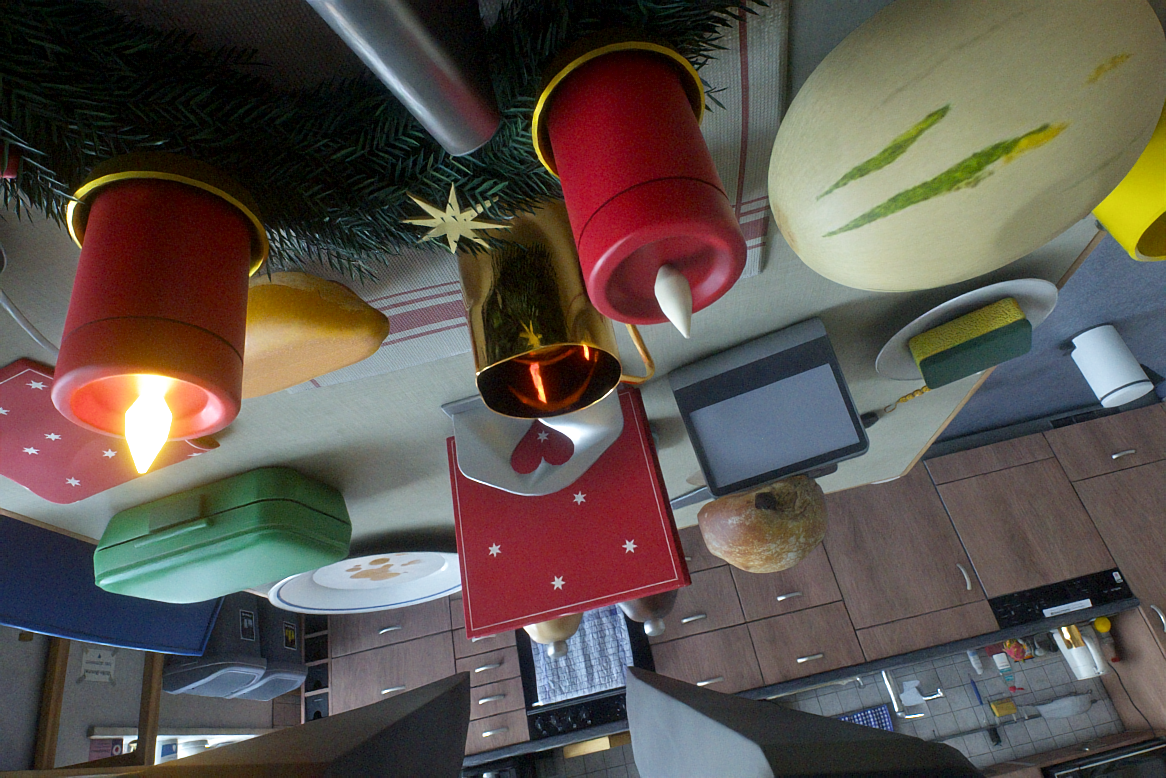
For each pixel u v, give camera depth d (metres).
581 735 2.854
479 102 0.188
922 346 0.541
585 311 0.310
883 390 0.675
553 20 0.225
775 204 0.290
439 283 0.389
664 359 0.527
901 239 0.253
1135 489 3.037
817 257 0.282
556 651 0.564
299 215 0.249
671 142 0.186
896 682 3.315
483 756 2.865
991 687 3.252
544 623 0.561
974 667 3.253
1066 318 2.374
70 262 0.321
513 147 0.249
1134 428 3.163
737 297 0.470
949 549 3.024
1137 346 2.760
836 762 0.081
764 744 0.084
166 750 2.558
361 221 0.247
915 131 0.236
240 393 0.205
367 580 0.870
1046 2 0.225
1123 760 2.744
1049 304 0.539
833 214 0.260
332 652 3.164
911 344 0.549
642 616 0.567
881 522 3.116
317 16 0.243
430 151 0.252
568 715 2.887
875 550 3.063
